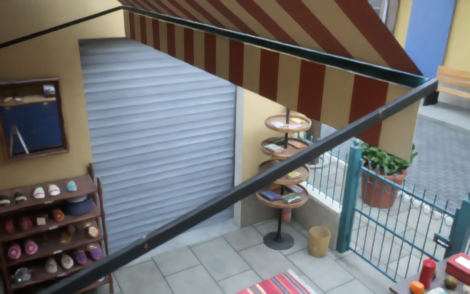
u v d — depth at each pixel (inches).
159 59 144.49
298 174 157.10
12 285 126.17
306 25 43.74
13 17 112.05
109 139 146.02
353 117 46.64
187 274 154.01
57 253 141.03
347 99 46.96
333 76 48.27
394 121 41.79
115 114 143.52
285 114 162.41
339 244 167.37
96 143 143.95
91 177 137.52
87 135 133.62
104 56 134.32
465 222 117.51
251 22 55.19
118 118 144.68
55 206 135.41
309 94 52.60
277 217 192.06
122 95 142.22
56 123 127.03
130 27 113.86
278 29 50.95
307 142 161.76
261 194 164.79
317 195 175.04
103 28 124.84
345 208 160.45
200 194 175.91
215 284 149.37
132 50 138.08
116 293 144.01
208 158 171.16
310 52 50.45
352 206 158.25
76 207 129.28
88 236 135.48
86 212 131.79
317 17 39.88
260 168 165.05
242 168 171.82
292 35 49.87
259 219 187.33
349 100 46.71
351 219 160.02
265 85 60.96
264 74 60.69
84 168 136.92
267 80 60.28
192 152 166.12
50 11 116.08
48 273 131.40
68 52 122.15
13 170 125.66
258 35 59.40
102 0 122.01
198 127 162.84
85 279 25.65
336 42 43.17
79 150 133.97
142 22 104.31
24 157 125.08
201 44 77.17
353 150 151.16
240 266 158.97
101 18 123.58
